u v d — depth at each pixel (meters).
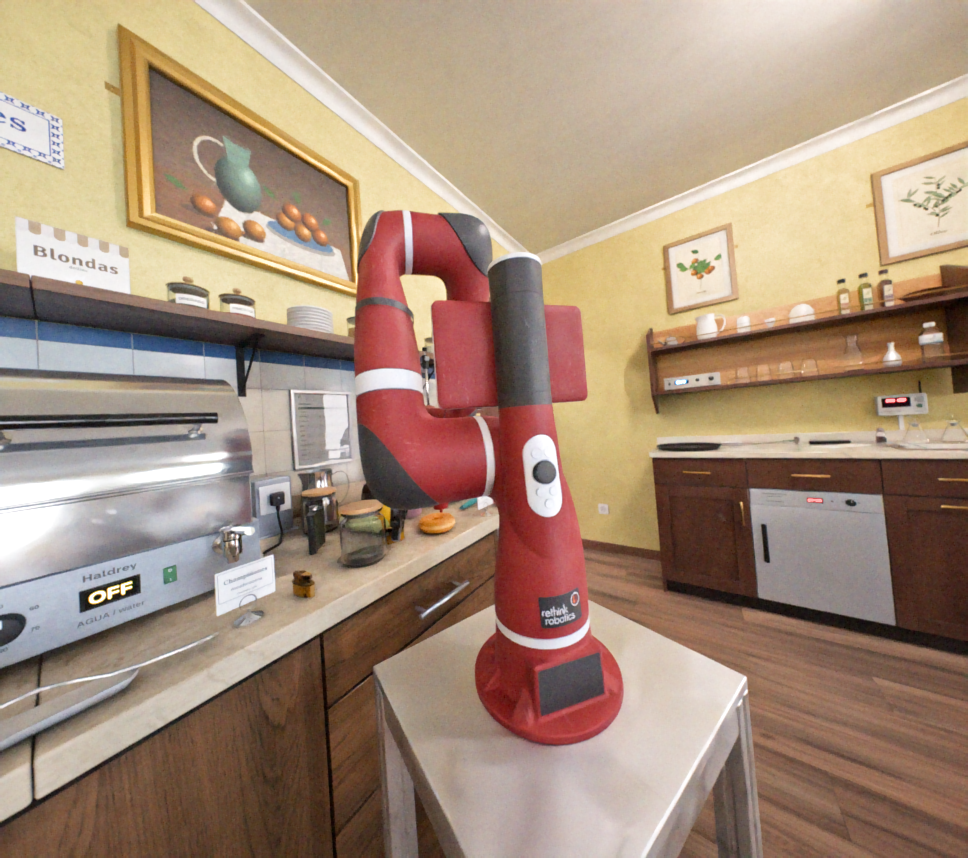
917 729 1.070
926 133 1.628
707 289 2.182
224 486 0.586
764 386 2.025
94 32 0.836
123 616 0.489
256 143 1.129
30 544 0.416
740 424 2.101
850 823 0.848
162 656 0.407
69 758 0.314
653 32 1.253
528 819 0.288
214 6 1.051
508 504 0.443
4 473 0.410
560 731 0.357
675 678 0.427
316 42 1.204
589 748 0.346
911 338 1.660
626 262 2.491
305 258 1.242
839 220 1.815
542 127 1.626
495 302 0.448
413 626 0.711
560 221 2.420
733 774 0.406
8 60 0.725
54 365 0.742
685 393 2.281
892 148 1.695
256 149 1.128
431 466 0.437
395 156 1.671
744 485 1.728
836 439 1.824
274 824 0.472
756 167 1.991
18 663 0.440
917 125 1.644
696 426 2.246
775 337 1.973
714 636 1.572
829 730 1.088
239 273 1.064
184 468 0.549
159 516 0.515
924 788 0.910
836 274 1.827
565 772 0.324
